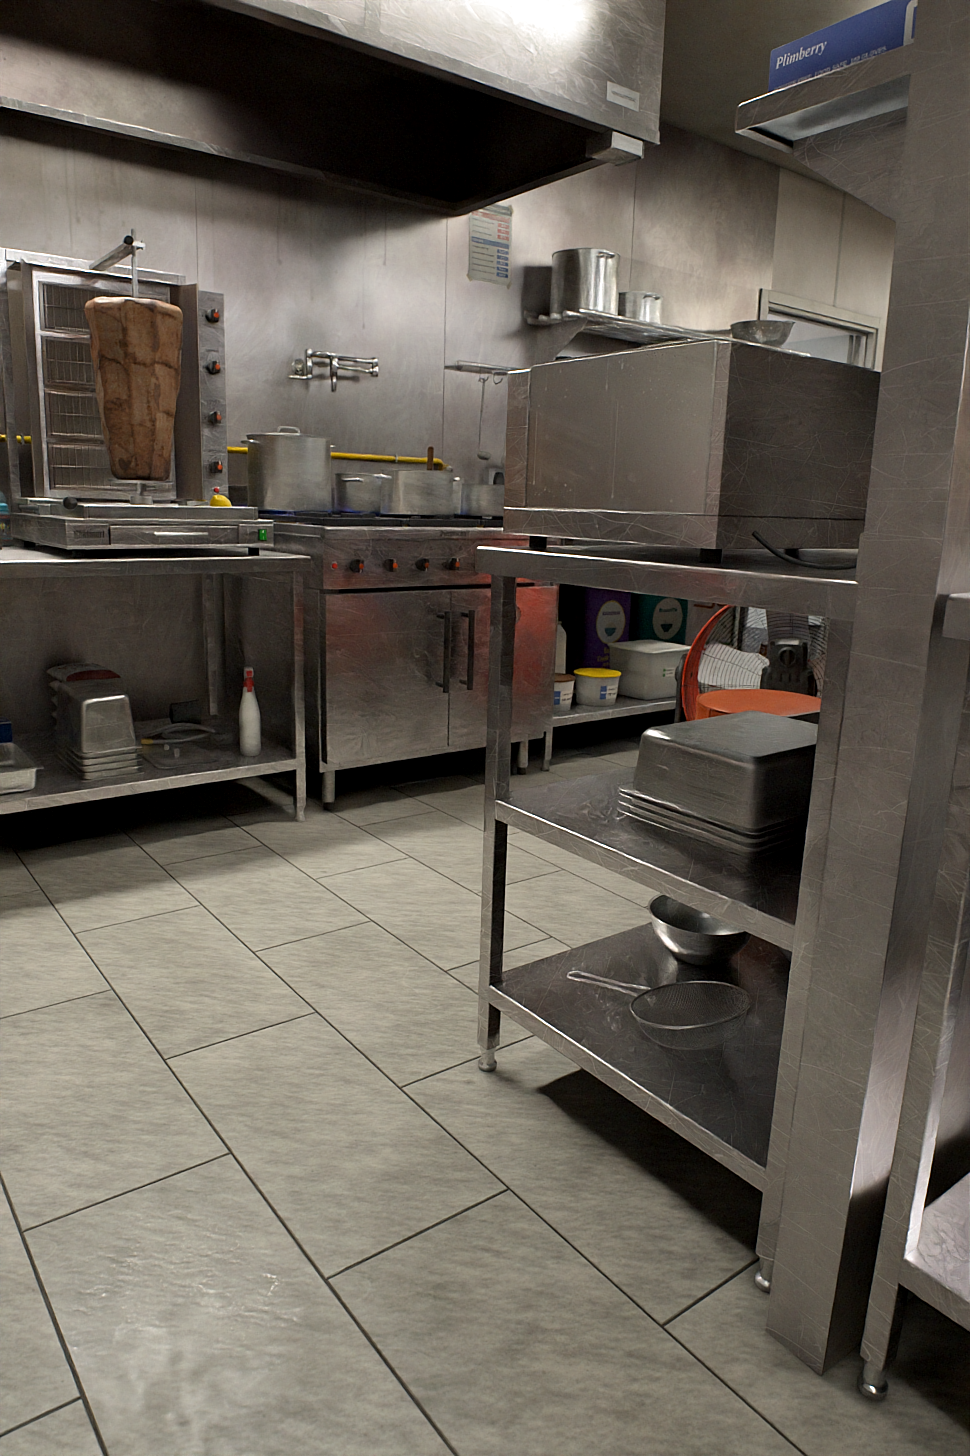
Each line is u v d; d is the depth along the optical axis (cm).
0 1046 169.2
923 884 98.1
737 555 145.6
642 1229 131.0
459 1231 129.7
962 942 92.7
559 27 258.6
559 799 156.1
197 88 302.9
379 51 231.7
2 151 275.1
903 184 85.5
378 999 190.3
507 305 390.8
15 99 270.0
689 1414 103.5
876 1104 102.0
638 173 417.5
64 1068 163.5
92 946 208.2
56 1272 120.0
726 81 376.4
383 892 242.2
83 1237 126.0
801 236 489.2
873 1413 103.8
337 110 331.6
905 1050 103.5
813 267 499.5
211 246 316.3
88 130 286.6
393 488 306.1
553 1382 107.1
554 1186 139.0
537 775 350.3
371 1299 117.9
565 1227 131.0
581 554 133.7
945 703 93.2
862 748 95.8
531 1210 134.3
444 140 358.4
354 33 224.9
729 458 115.4
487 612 316.4
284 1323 113.9
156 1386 104.8
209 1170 140.0
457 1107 156.8
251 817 295.4
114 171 294.1
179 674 339.7
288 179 327.0
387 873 254.6
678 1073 138.5
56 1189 134.7
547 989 161.8
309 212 333.8
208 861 258.9
